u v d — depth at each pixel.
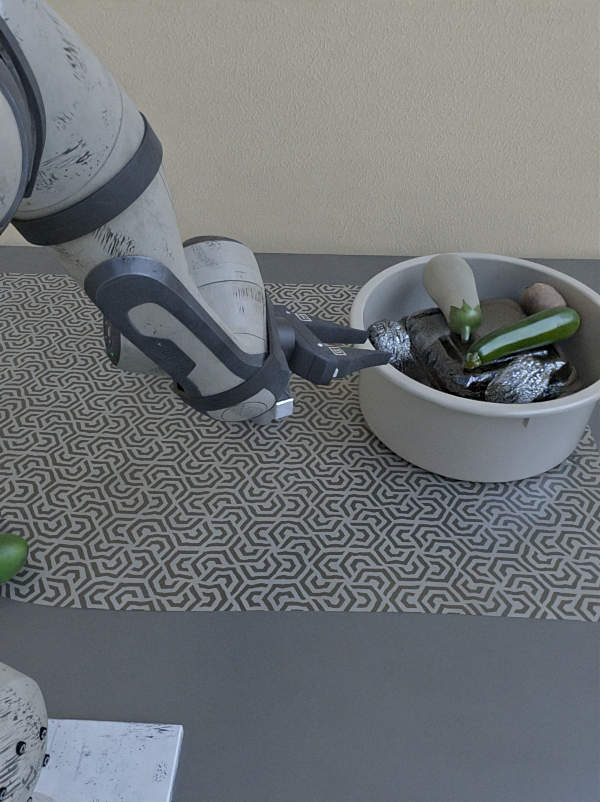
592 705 0.746
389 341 1.010
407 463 1.009
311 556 0.889
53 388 1.142
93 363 1.191
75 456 1.026
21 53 0.333
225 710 0.744
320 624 0.818
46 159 0.377
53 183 0.392
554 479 0.984
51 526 0.929
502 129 1.312
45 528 0.927
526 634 0.807
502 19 1.188
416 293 1.156
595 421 1.074
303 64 1.252
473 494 0.964
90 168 0.398
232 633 0.810
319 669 0.777
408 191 1.405
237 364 0.563
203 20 1.214
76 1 1.207
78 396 1.127
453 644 0.798
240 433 1.059
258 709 0.744
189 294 0.487
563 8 1.173
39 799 0.619
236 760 0.707
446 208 1.425
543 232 1.451
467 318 0.976
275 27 1.215
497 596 0.844
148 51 1.253
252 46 1.237
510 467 0.947
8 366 1.187
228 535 0.915
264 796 0.682
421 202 1.419
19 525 0.930
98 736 0.710
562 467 1.001
